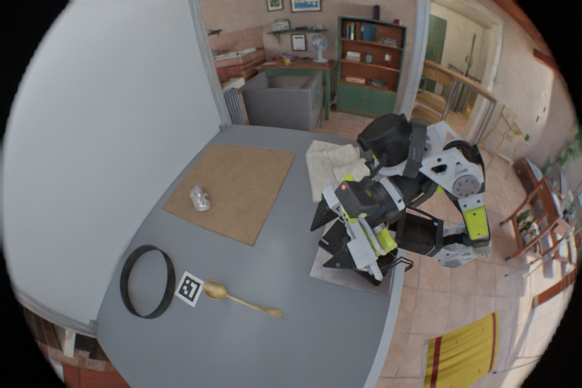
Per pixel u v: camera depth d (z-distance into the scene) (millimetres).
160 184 678
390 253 464
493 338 457
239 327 384
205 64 680
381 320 363
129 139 476
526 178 1339
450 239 286
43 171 145
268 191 652
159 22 350
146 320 368
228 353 336
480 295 758
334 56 1987
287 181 680
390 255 451
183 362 302
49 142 150
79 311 237
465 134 1936
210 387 262
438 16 1608
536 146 923
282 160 749
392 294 404
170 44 462
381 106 2048
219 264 499
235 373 299
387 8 1160
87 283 318
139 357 275
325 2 1377
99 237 401
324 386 271
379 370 278
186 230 579
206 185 701
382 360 295
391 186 237
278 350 344
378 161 233
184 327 373
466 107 2344
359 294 417
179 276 474
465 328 650
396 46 1395
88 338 267
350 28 1578
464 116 2466
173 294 434
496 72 887
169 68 522
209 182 710
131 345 295
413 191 225
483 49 1426
